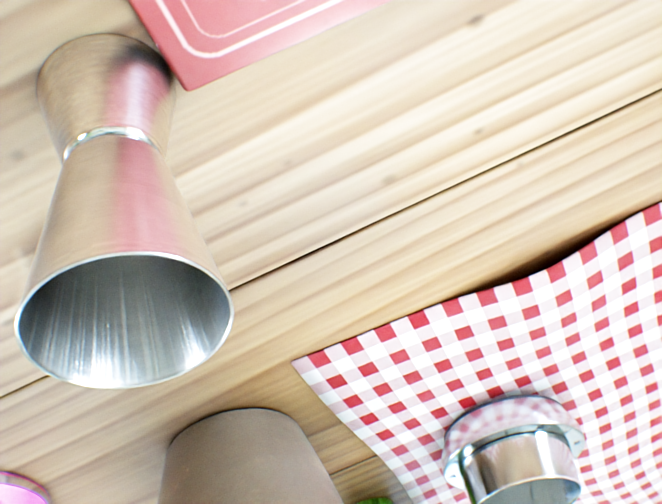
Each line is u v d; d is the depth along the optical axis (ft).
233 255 0.982
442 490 1.578
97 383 0.637
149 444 1.235
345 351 1.170
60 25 0.721
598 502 1.782
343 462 1.416
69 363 0.630
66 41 0.733
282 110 0.844
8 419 1.110
